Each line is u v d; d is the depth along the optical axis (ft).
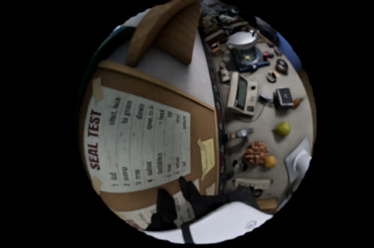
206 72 1.061
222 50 1.432
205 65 1.113
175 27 0.231
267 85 0.819
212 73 1.340
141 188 0.183
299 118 0.386
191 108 0.550
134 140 0.223
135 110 0.242
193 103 0.580
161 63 0.403
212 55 1.728
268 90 0.814
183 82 0.567
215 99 1.120
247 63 0.944
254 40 0.440
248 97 0.976
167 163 0.317
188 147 0.450
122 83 0.197
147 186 0.206
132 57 0.184
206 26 2.010
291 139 0.487
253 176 0.819
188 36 0.320
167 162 0.318
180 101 0.469
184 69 0.605
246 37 0.494
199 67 0.885
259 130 0.914
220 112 1.210
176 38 0.326
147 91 0.297
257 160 0.672
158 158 0.288
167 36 0.294
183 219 0.247
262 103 0.902
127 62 0.195
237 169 1.049
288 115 0.563
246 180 0.828
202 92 0.804
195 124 0.558
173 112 0.402
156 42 0.321
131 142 0.212
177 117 0.420
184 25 0.224
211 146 0.697
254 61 0.840
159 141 0.310
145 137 0.262
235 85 0.908
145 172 0.224
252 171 0.859
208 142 0.661
